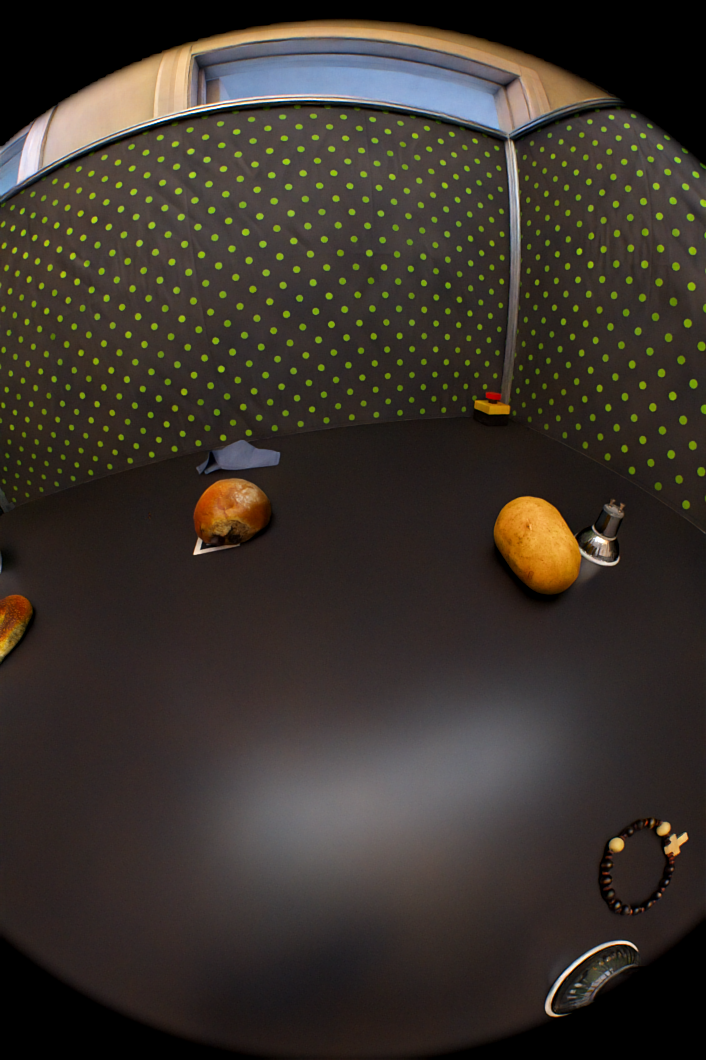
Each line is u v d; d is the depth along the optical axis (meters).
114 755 0.151
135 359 0.500
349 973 0.058
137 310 0.440
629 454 0.415
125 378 0.516
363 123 0.266
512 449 0.544
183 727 0.175
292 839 0.121
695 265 0.149
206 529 0.322
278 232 0.414
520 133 0.233
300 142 0.287
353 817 0.130
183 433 0.629
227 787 0.144
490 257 0.494
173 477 0.546
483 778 0.139
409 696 0.190
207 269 0.431
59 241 0.279
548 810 0.114
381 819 0.128
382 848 0.115
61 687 0.189
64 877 0.072
